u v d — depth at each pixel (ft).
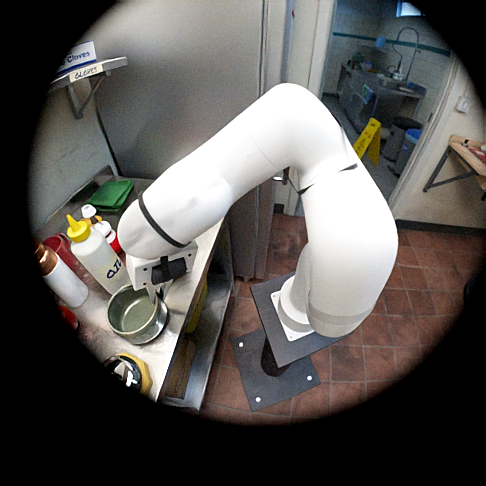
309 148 0.671
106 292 1.600
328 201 0.589
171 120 2.334
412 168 4.920
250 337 3.768
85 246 1.231
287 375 3.277
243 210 3.079
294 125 0.616
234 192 0.781
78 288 1.450
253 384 3.148
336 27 14.874
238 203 3.004
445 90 3.747
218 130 2.333
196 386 2.625
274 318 1.705
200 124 2.318
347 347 3.673
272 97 0.634
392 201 5.706
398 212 5.810
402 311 4.204
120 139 2.597
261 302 1.810
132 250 0.792
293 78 4.100
